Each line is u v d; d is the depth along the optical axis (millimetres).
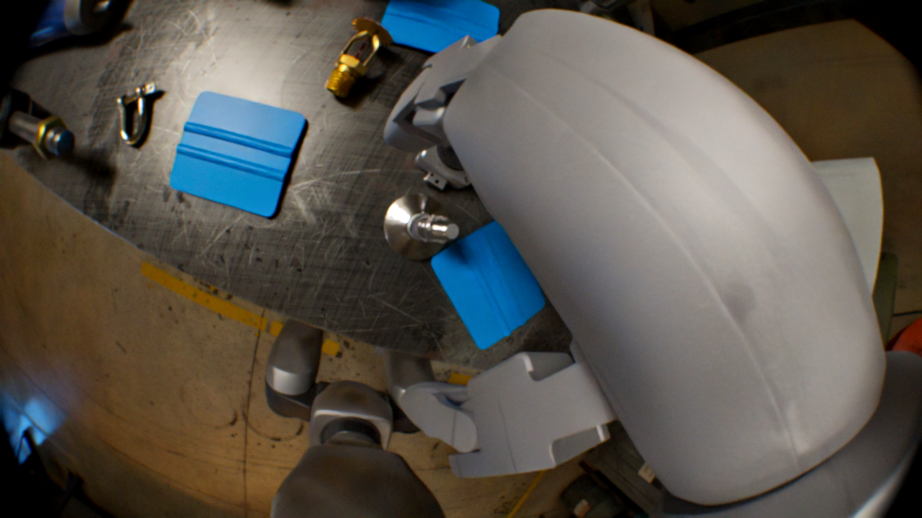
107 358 583
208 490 835
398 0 169
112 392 587
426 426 78
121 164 109
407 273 219
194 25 111
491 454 56
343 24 165
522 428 52
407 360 528
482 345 249
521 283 253
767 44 218
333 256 196
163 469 710
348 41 170
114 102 91
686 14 288
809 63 172
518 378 57
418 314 228
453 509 1463
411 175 208
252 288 175
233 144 149
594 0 220
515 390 57
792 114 293
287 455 1020
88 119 77
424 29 184
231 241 164
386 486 232
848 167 239
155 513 623
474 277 234
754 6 159
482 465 57
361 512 184
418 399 90
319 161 181
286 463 1020
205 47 122
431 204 207
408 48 188
